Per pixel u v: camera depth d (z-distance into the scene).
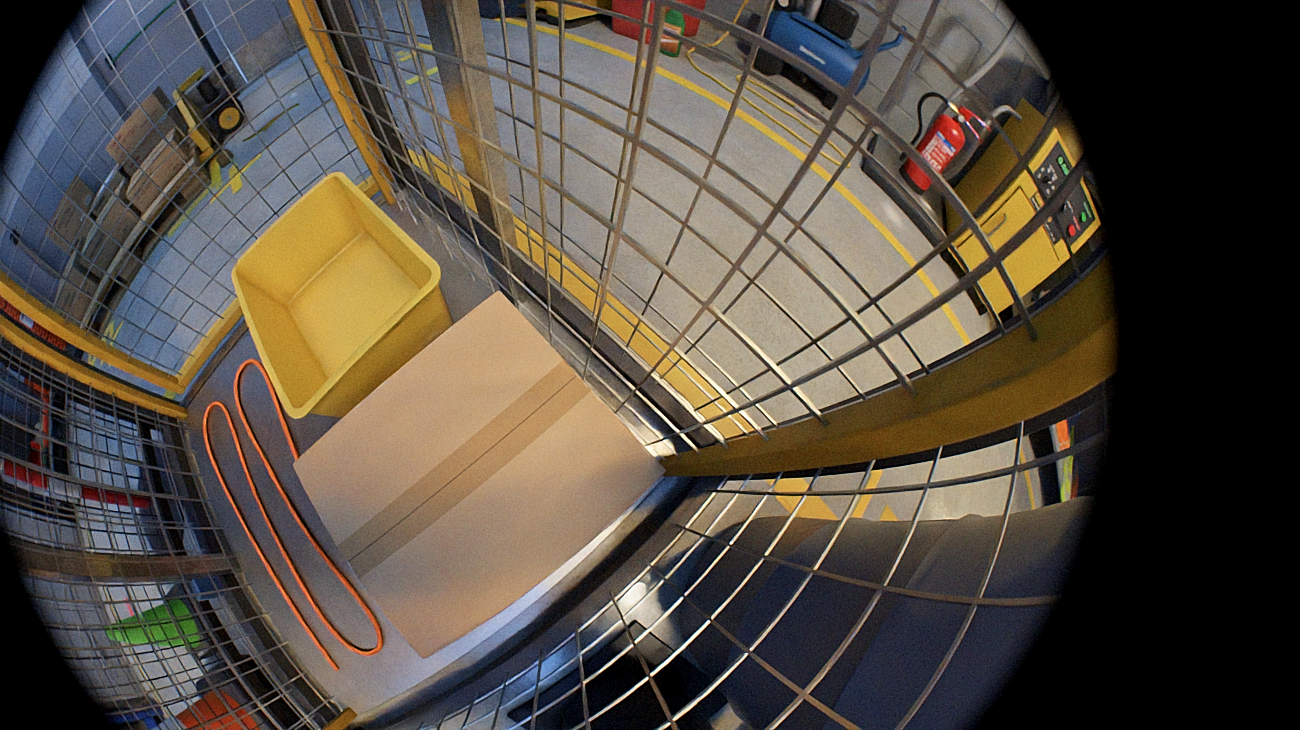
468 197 0.761
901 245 0.705
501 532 0.298
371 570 0.282
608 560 0.495
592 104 0.891
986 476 0.066
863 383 0.570
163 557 0.277
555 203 0.744
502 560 0.288
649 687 0.346
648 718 0.268
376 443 0.330
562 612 0.435
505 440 0.329
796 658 0.167
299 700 0.321
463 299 0.633
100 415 0.589
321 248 0.640
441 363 0.358
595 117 0.148
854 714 0.071
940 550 0.114
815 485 0.509
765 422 0.560
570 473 0.315
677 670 0.401
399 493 0.312
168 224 0.870
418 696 0.398
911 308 0.628
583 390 0.343
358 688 0.374
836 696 0.098
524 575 0.282
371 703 0.362
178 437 0.539
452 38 0.198
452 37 0.197
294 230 0.561
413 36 0.188
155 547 0.434
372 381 0.503
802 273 0.668
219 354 0.622
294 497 0.508
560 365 0.353
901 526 0.194
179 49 0.720
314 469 0.319
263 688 0.294
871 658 0.097
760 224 0.123
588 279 0.671
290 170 0.879
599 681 0.404
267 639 0.384
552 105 0.893
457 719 0.380
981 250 0.491
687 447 0.554
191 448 0.563
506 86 0.949
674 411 0.518
